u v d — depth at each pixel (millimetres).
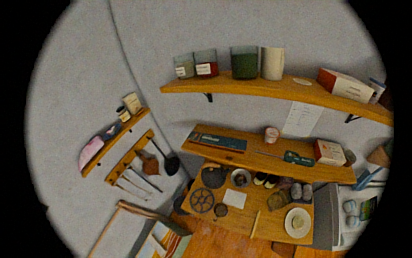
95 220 355
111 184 495
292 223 390
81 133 354
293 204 485
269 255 631
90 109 392
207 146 500
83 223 268
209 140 498
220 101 488
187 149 515
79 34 205
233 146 449
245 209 554
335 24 104
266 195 589
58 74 185
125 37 408
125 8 275
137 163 753
